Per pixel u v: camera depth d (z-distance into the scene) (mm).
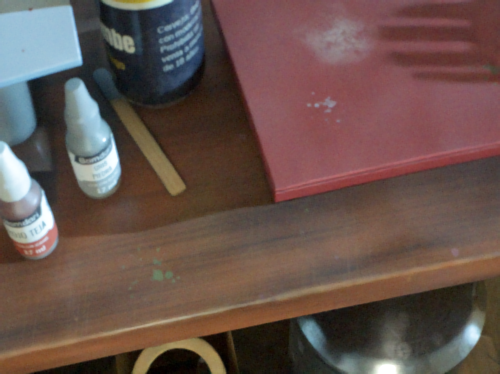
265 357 1259
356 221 403
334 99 404
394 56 417
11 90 452
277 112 401
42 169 424
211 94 444
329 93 406
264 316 399
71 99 352
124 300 387
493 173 415
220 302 385
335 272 391
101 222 408
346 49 420
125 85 422
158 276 392
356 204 408
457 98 403
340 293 394
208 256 397
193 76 425
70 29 352
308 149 389
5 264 399
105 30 391
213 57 457
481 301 876
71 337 380
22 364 388
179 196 413
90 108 361
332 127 395
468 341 857
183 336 399
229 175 418
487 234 398
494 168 417
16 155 430
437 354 842
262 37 425
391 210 406
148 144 426
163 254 398
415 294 855
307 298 391
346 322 853
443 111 399
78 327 382
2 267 398
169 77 413
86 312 385
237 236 401
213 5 439
